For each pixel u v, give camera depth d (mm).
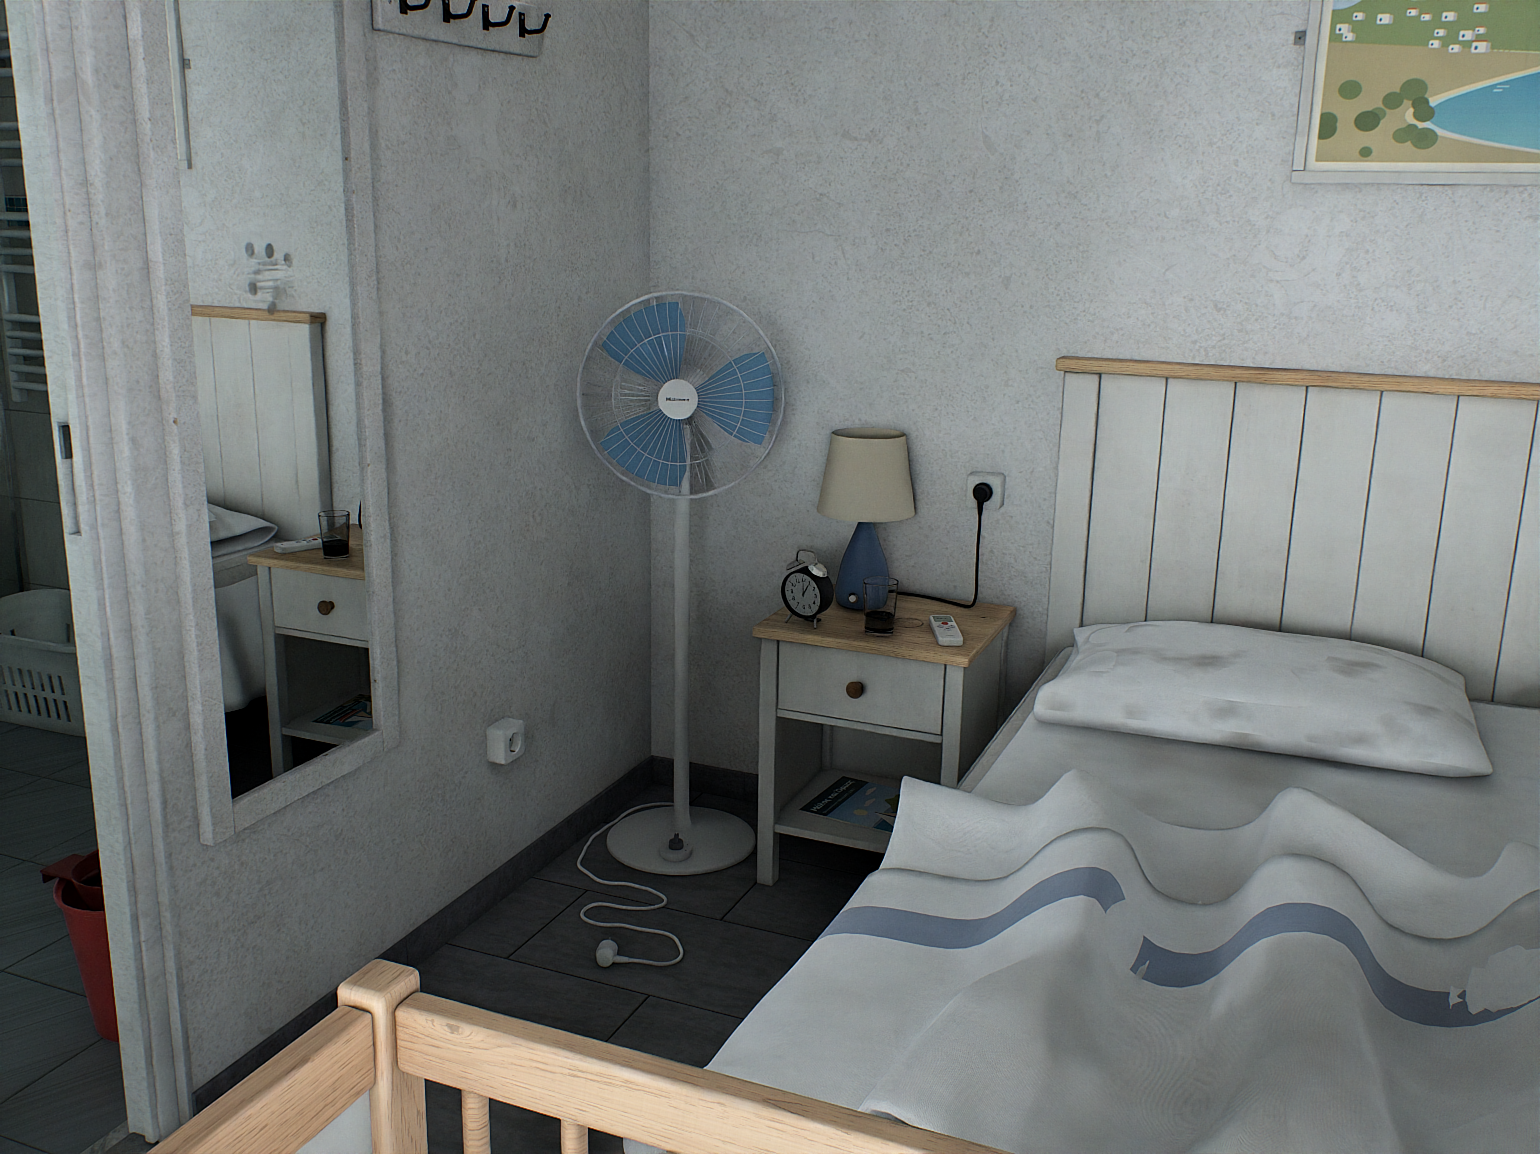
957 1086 1272
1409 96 2503
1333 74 2542
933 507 3028
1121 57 2681
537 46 2626
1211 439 2732
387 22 2236
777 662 2834
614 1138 2158
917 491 3034
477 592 2682
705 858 3029
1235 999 1490
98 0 1765
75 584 1934
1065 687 2397
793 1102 767
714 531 3247
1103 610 2891
